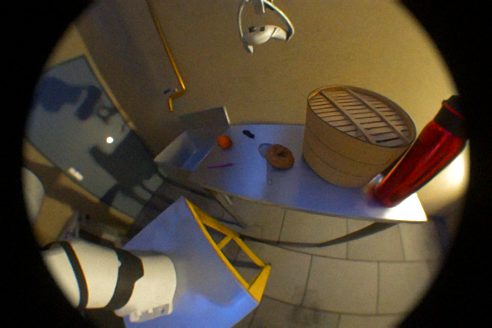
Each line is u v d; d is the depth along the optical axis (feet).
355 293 1.154
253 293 0.522
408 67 0.390
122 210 3.475
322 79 1.002
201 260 0.680
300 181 0.919
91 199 2.309
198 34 0.986
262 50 1.003
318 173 0.880
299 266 2.060
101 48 1.173
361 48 0.570
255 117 1.763
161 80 1.718
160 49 1.213
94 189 2.444
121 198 3.476
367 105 0.572
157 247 0.779
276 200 0.854
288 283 1.840
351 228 2.240
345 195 0.711
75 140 1.741
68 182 1.572
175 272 0.612
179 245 0.784
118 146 3.289
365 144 0.408
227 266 0.654
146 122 3.150
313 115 0.639
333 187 0.790
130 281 0.306
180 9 0.715
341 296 1.242
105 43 1.072
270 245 2.619
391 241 1.498
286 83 1.213
